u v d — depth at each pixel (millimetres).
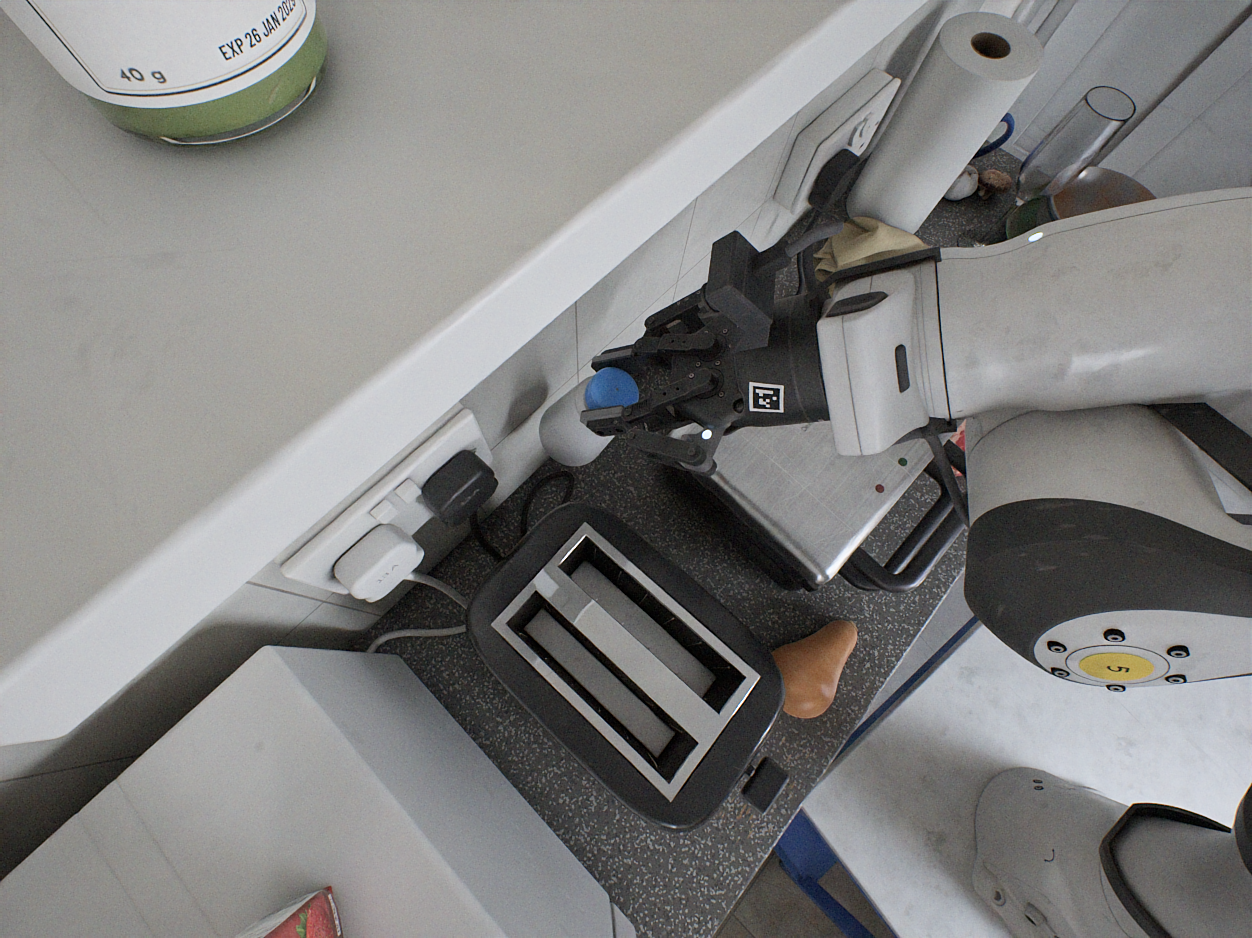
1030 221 798
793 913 1251
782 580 574
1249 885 346
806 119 549
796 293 742
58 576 72
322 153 99
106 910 283
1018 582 241
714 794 370
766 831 527
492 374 413
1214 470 774
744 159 499
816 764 548
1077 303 225
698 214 504
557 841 494
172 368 83
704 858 517
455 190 97
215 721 315
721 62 111
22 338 84
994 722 650
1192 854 420
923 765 632
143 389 81
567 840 519
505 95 105
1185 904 409
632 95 106
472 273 90
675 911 502
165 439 79
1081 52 1541
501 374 424
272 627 418
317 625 477
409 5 114
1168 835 451
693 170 114
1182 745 647
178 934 280
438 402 100
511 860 373
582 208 96
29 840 362
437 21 112
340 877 291
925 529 584
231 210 94
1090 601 221
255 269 90
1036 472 260
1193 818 473
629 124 104
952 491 308
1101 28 1482
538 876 390
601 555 448
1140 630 216
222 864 291
